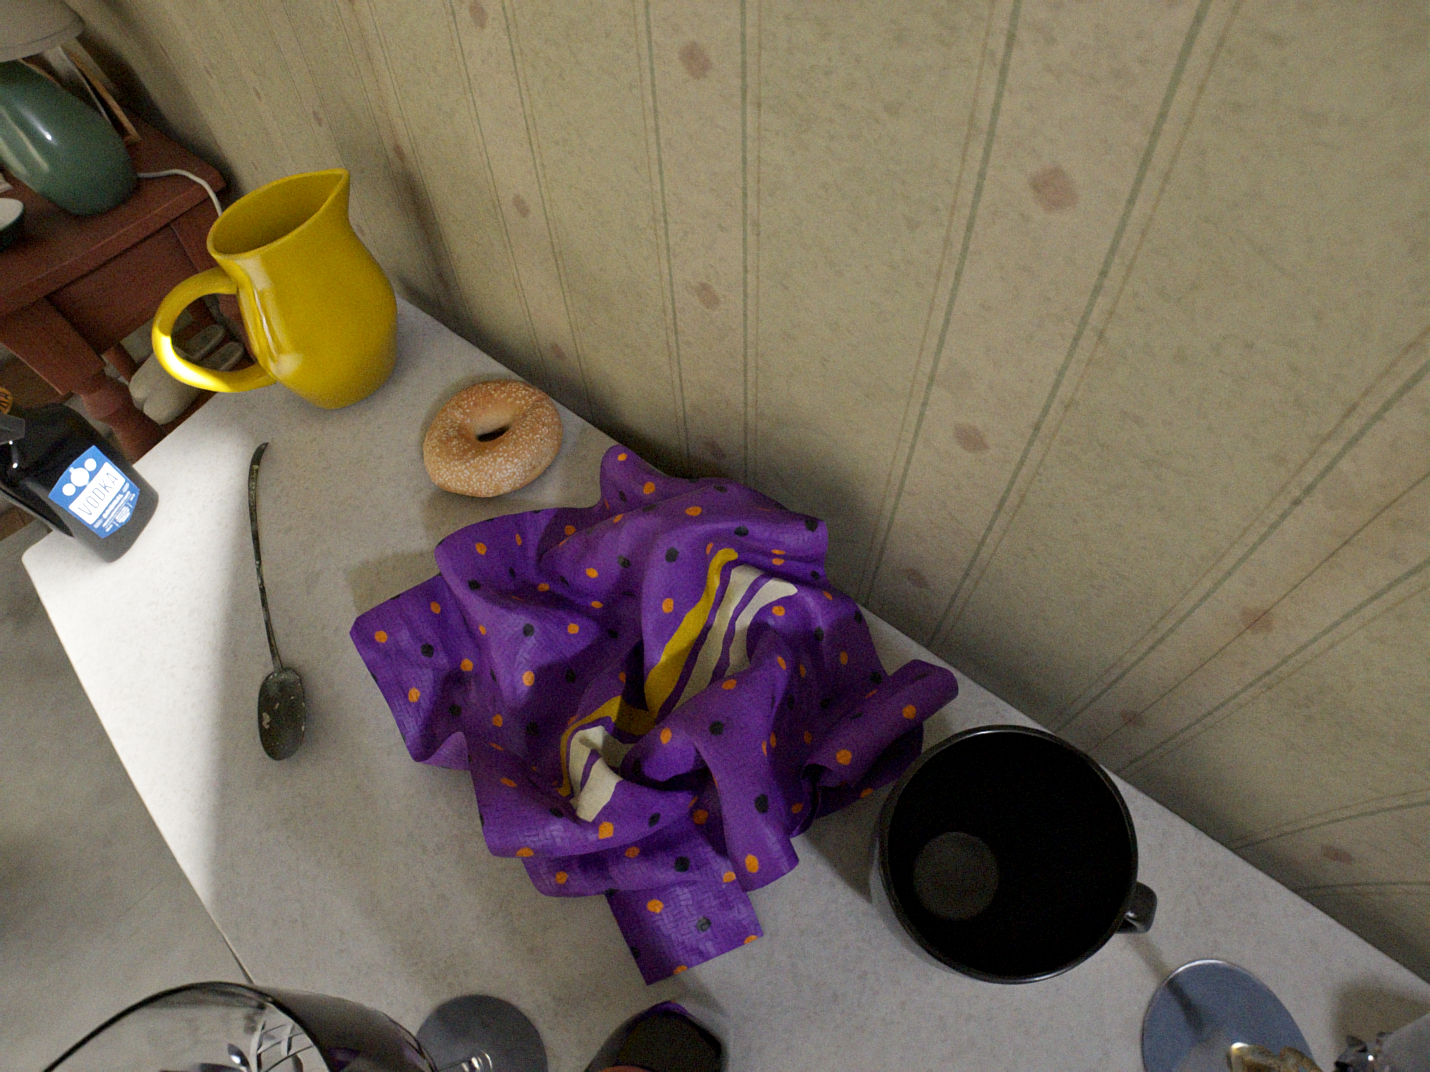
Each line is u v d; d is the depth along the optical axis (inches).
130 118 32.34
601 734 11.55
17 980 13.24
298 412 18.42
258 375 16.74
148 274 28.30
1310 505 7.18
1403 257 4.99
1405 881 9.83
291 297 14.98
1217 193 5.83
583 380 18.13
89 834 14.94
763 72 8.45
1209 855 11.65
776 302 11.49
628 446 19.03
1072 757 9.71
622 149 11.21
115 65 30.79
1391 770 8.57
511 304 17.90
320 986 10.58
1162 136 5.85
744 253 11.16
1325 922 10.74
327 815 12.44
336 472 17.20
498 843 9.58
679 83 9.44
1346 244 5.24
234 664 14.19
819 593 13.53
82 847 14.76
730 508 12.58
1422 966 11.03
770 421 13.94
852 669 13.87
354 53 14.26
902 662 14.31
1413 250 4.91
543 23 10.10
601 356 16.63
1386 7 4.18
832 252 9.97
